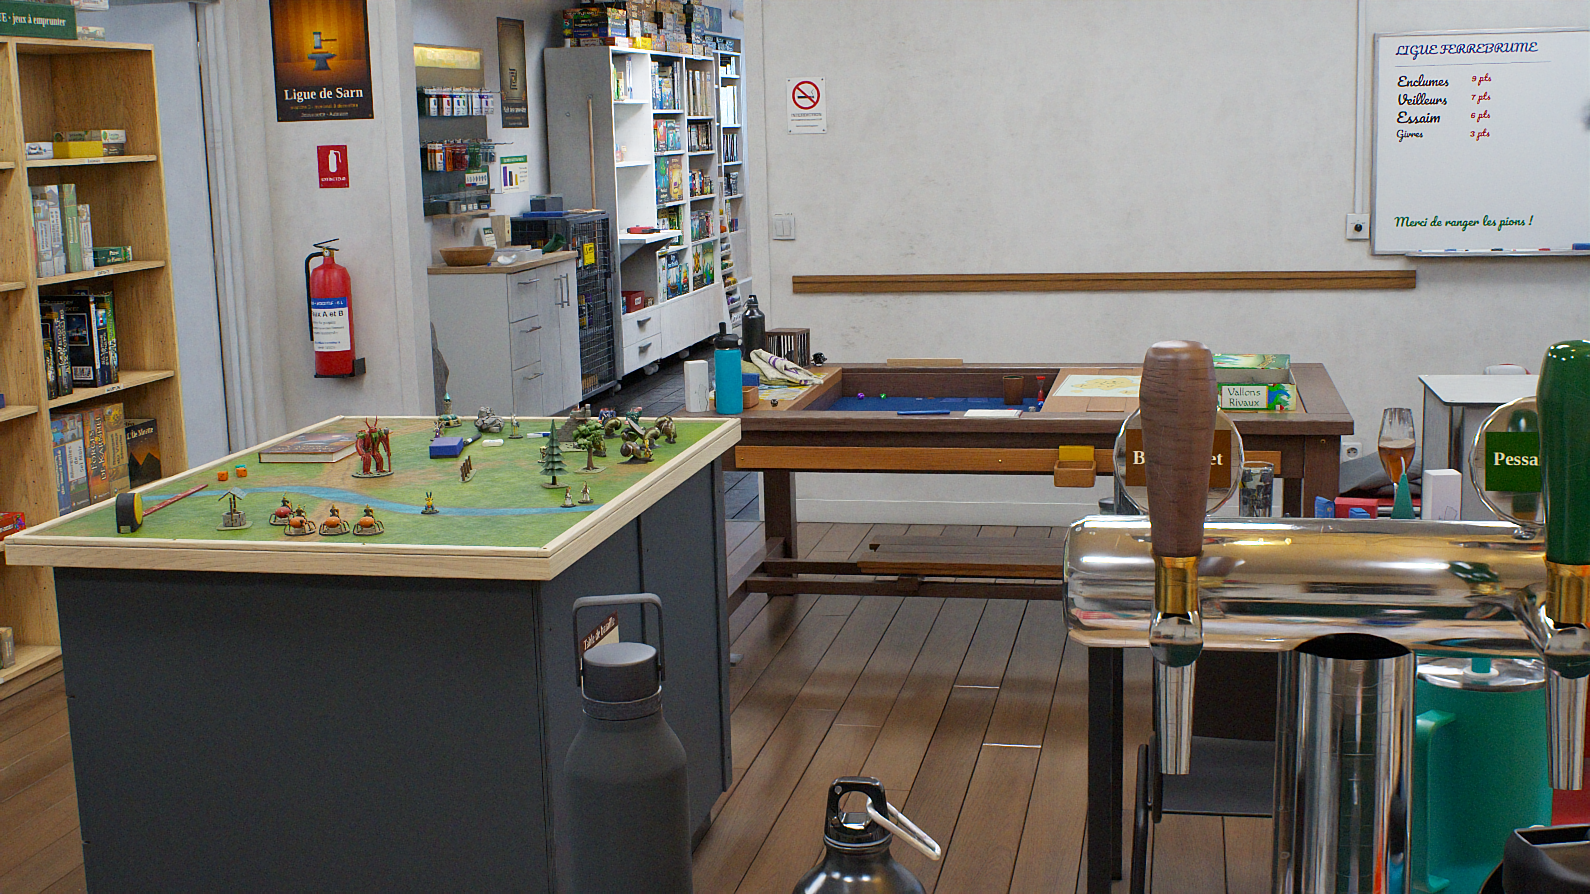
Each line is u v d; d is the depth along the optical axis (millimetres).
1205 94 6567
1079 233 6746
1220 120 6572
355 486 3381
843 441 4944
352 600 2929
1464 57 6350
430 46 8924
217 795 3045
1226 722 2773
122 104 5859
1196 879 3717
